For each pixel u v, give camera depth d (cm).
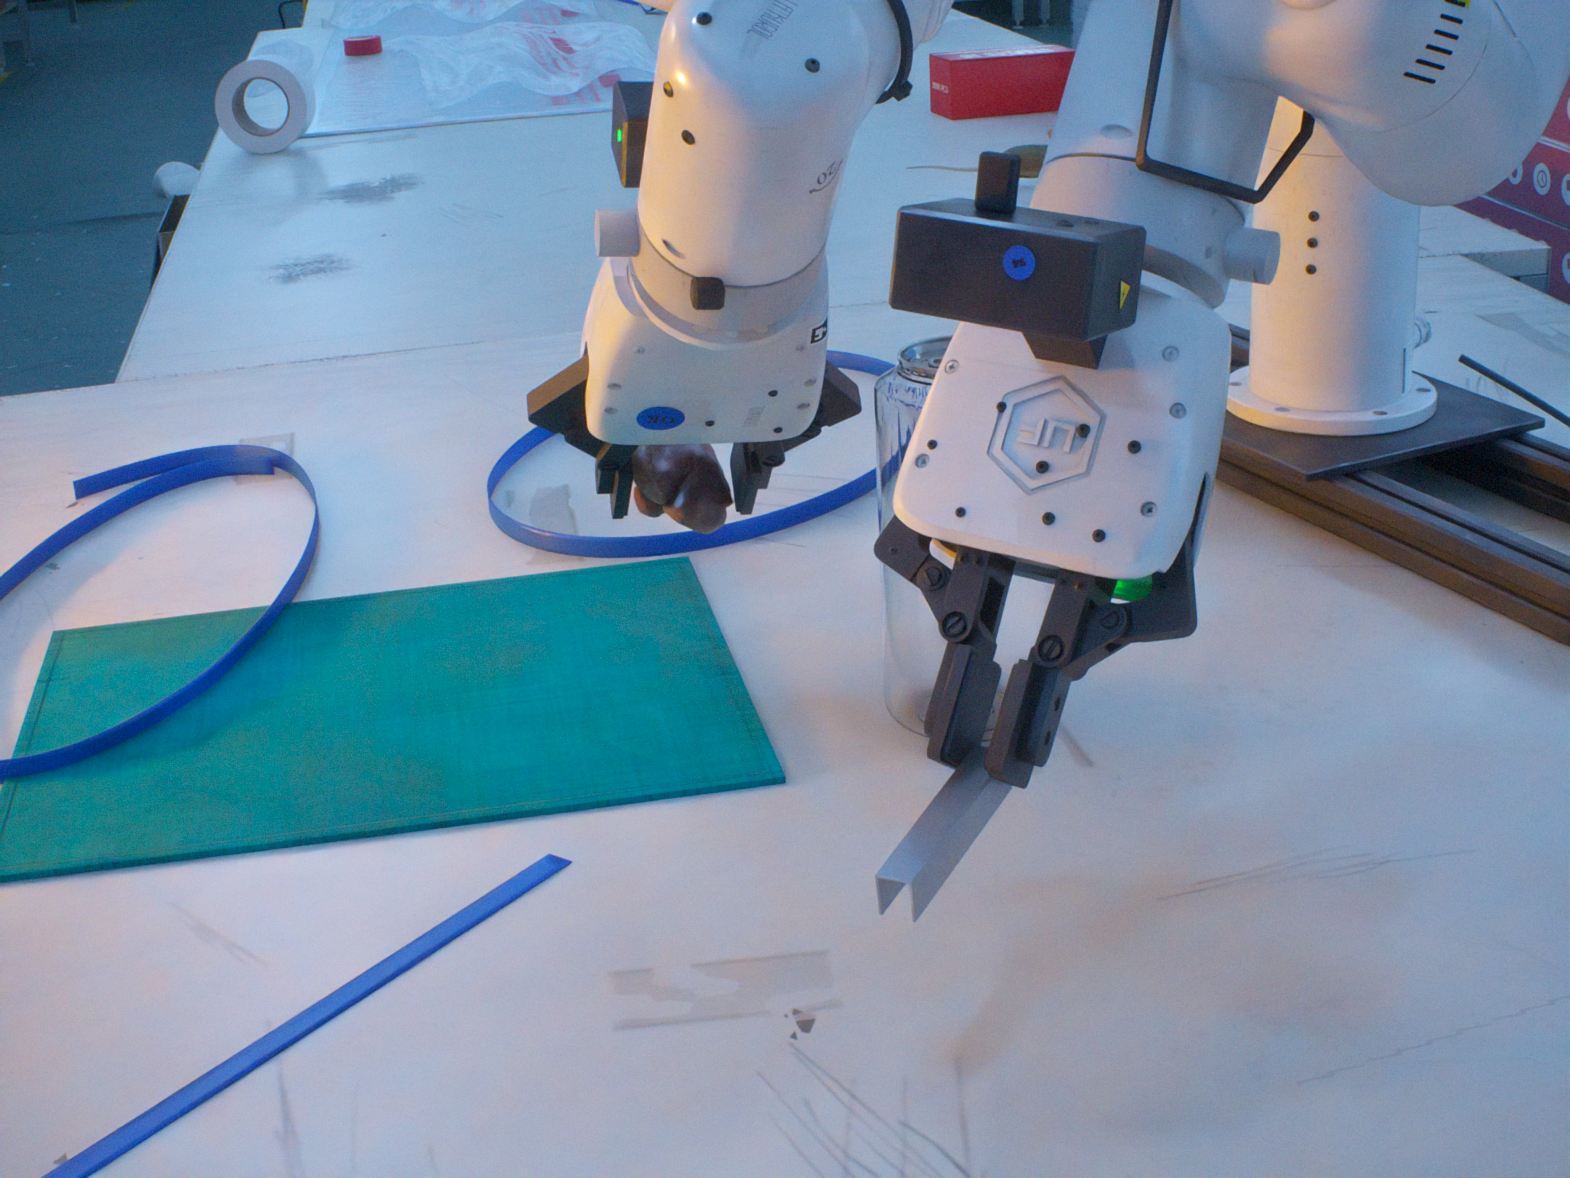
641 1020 70.4
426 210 202.2
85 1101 66.9
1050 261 60.4
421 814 84.4
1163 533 66.7
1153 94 67.7
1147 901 76.1
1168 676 94.2
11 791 87.7
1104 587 70.8
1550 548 98.2
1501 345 142.1
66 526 117.0
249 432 136.0
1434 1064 65.5
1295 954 72.1
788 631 101.0
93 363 433.2
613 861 80.8
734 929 75.7
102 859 81.7
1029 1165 62.1
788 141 70.1
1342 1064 65.9
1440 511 103.8
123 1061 69.0
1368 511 106.2
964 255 61.7
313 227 197.8
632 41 290.9
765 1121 64.8
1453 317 149.4
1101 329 61.5
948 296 62.2
